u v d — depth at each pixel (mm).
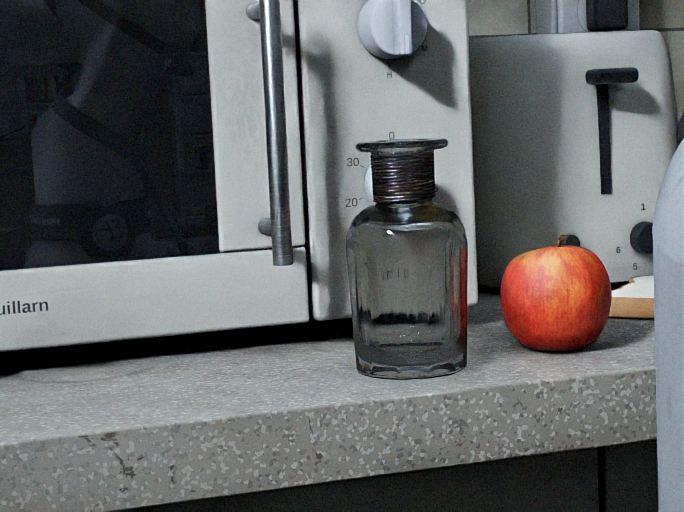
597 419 761
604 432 763
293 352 863
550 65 1025
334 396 734
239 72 854
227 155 857
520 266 819
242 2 850
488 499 791
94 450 681
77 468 679
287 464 711
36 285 830
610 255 1046
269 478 709
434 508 781
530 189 1029
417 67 888
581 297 806
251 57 855
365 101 880
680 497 262
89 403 746
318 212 878
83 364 857
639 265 1054
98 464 682
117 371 830
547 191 1029
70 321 838
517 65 1025
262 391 755
